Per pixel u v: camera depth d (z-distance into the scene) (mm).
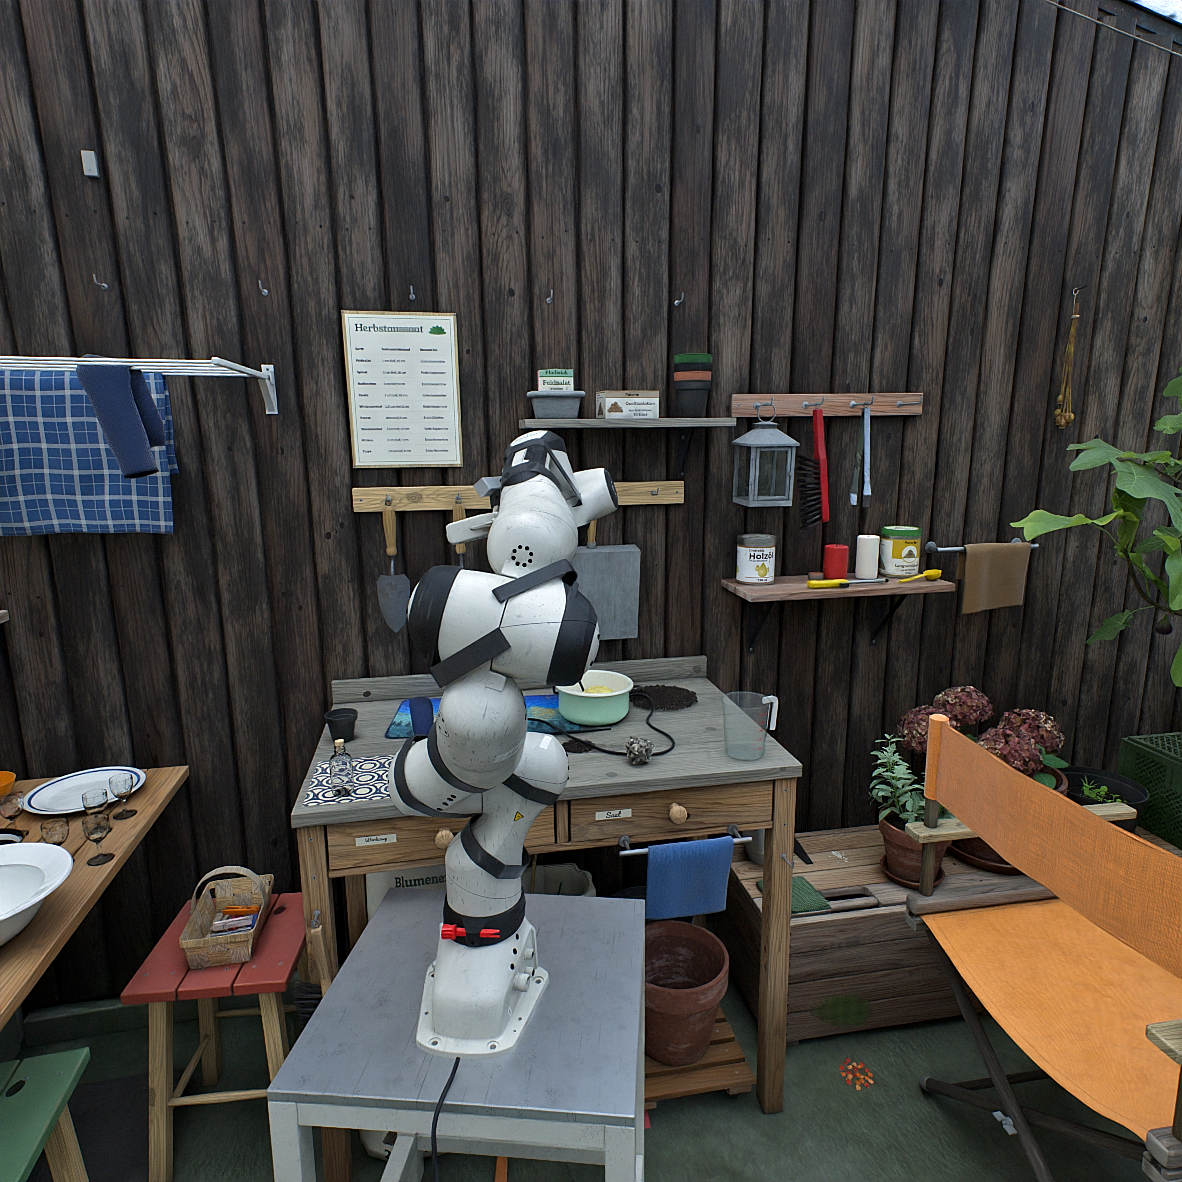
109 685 1789
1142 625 2306
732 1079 1666
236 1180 1554
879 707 2196
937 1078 1772
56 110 1558
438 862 1423
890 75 1858
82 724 1797
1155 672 2352
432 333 1761
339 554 1826
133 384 1459
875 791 1943
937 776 1566
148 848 1885
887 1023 1886
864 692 2174
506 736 865
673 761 1530
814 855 2062
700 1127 1649
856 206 1898
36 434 1571
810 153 1855
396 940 1273
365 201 1690
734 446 1959
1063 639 2267
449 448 1818
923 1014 1901
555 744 1111
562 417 1764
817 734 2178
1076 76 1937
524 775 1073
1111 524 2219
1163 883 1086
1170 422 1809
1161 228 2062
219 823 1899
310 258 1691
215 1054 1752
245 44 1595
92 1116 1703
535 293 1799
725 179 1826
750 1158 1582
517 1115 965
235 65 1598
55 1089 1237
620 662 1996
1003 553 2090
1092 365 2112
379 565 1848
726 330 1896
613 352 1855
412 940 1273
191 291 1664
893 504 2078
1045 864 1279
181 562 1764
